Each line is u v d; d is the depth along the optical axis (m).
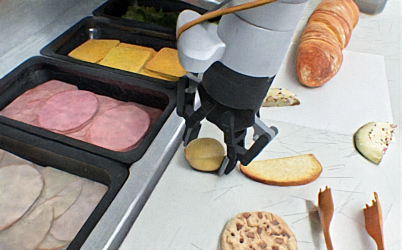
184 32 0.325
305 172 0.446
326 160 0.479
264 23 0.296
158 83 0.587
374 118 0.540
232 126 0.391
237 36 0.311
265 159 0.481
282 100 0.554
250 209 0.423
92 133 0.544
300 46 0.619
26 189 0.467
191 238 0.395
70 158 0.469
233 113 0.387
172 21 0.787
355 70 0.636
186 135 0.457
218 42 0.325
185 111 0.444
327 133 0.517
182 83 0.416
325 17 0.656
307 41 0.610
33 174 0.486
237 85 0.339
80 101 0.603
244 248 0.373
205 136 0.515
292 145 0.500
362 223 0.407
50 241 0.421
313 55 0.582
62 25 0.745
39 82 0.658
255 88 0.343
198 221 0.411
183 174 0.463
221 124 0.407
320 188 0.411
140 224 0.409
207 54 0.306
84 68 0.619
